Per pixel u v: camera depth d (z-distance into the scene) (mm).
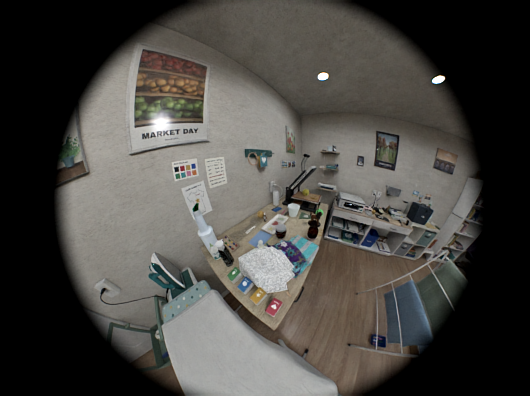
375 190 1018
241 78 367
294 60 253
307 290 791
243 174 727
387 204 908
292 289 297
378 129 644
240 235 649
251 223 783
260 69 364
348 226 1275
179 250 382
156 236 265
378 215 883
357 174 1194
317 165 1630
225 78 292
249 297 268
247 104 529
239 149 632
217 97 338
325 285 791
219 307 219
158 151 223
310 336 291
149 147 175
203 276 527
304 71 355
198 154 409
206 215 537
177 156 314
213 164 505
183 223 408
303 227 698
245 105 520
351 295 542
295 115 1217
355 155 1103
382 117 502
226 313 201
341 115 943
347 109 767
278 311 211
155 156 218
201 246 516
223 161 557
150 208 240
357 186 1258
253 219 832
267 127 796
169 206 330
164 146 236
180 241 392
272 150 953
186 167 373
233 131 540
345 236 1319
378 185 971
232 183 663
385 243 912
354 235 1297
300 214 869
